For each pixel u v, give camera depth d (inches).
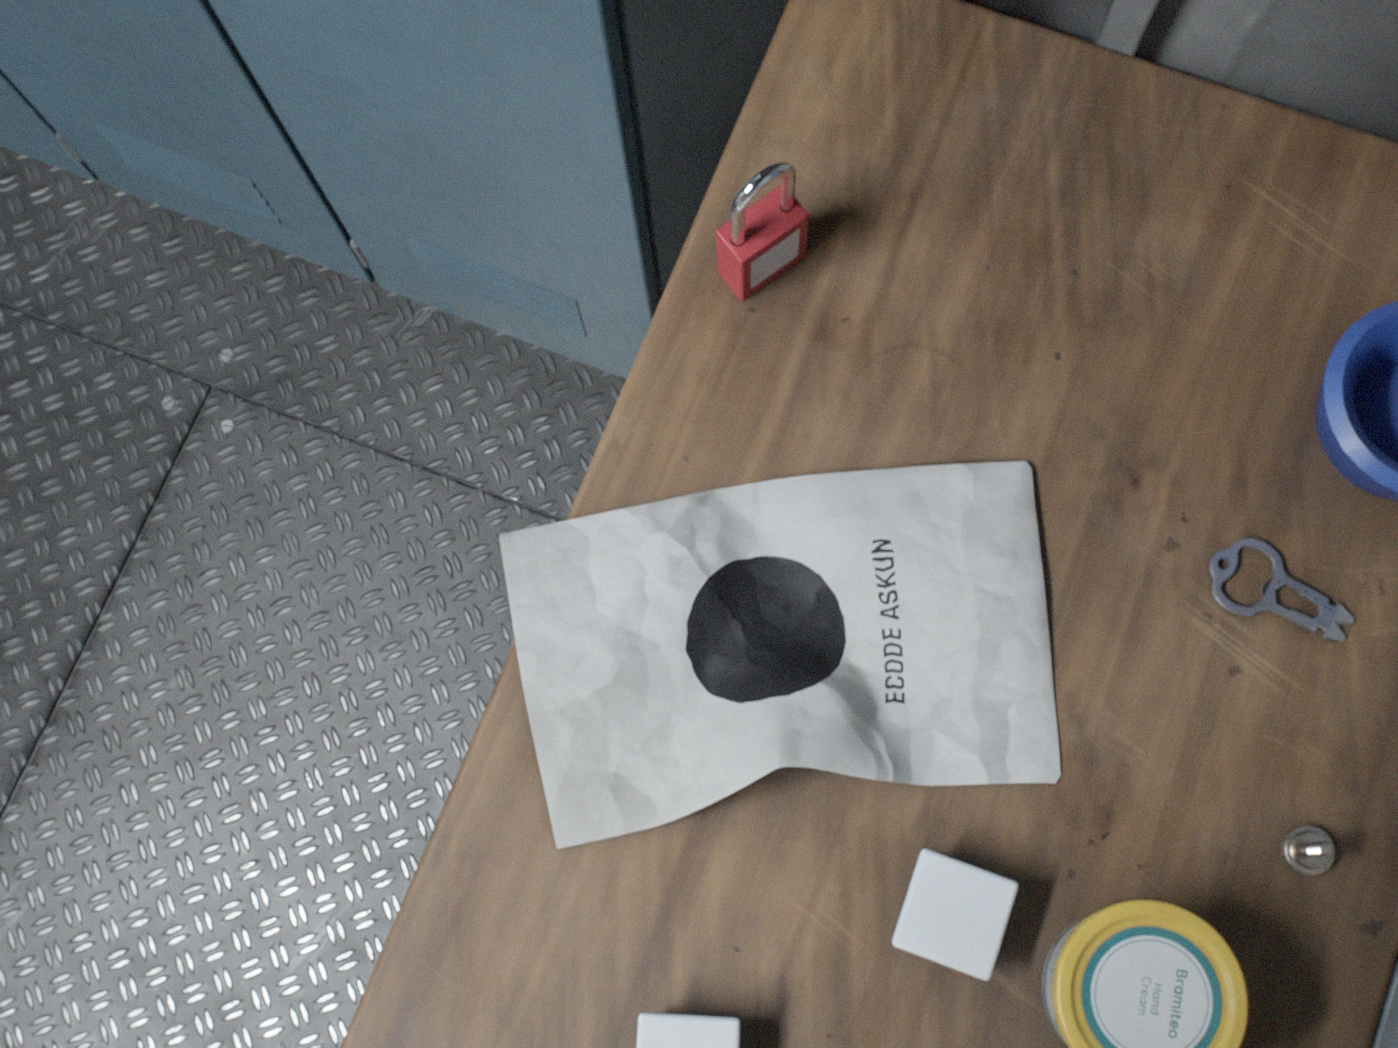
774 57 28.11
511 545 25.88
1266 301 26.53
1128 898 24.30
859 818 24.80
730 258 25.76
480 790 25.21
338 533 60.80
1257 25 59.39
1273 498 25.71
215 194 55.44
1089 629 25.34
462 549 60.39
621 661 25.15
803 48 28.13
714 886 24.66
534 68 36.02
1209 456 25.93
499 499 60.80
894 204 27.31
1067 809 24.67
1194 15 60.29
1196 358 26.35
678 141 43.06
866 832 24.74
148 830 58.38
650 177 41.40
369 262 55.96
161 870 58.00
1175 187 27.12
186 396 62.50
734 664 25.40
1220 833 24.47
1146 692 25.05
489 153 41.92
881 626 25.22
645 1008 24.27
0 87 53.57
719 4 41.73
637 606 25.26
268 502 61.25
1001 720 24.85
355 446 61.62
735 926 24.50
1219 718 24.89
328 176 48.87
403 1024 24.40
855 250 27.14
